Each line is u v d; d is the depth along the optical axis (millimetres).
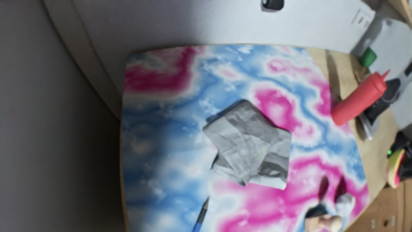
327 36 431
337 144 279
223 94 332
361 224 396
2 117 105
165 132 286
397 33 298
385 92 218
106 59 400
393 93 187
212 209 222
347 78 401
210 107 315
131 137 278
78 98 374
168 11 323
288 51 426
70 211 223
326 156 265
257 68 376
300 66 396
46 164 202
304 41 455
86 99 422
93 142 426
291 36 433
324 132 294
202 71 362
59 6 203
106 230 330
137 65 367
